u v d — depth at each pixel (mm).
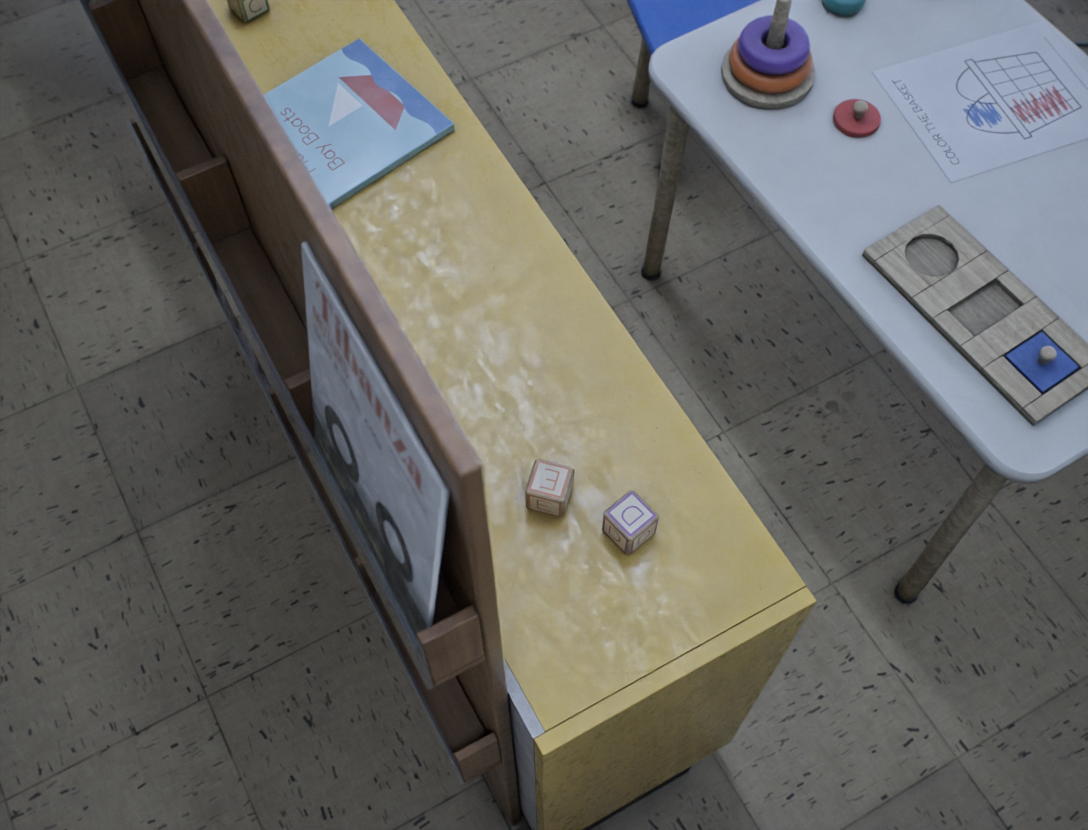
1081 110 1572
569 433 1179
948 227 1462
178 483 1863
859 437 1898
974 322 1403
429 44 2331
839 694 1695
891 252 1444
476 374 1213
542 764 1060
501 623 1082
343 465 898
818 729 1670
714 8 1981
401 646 1299
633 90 2230
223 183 1041
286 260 946
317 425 933
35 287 2049
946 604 1760
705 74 1608
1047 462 1317
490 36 2341
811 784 1633
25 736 1670
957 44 1633
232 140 911
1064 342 1379
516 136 2213
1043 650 1725
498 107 2249
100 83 2283
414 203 1322
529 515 1135
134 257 2079
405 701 1692
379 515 847
